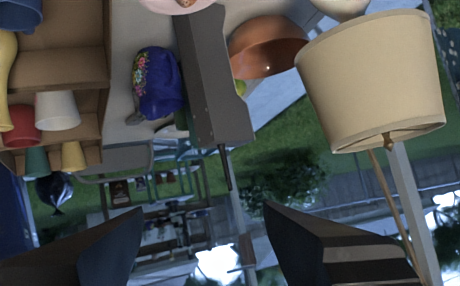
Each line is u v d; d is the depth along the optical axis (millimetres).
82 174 1946
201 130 644
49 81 718
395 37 484
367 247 135
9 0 444
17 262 128
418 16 500
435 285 2595
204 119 637
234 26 808
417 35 494
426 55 498
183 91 897
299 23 857
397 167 2755
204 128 638
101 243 150
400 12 488
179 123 1084
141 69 788
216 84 655
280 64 902
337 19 588
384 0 2439
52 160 1391
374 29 485
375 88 486
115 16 686
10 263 128
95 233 156
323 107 538
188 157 4793
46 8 612
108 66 719
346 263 136
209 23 684
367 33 486
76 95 966
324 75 521
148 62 788
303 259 156
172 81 762
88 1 619
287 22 761
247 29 760
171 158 5237
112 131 1338
